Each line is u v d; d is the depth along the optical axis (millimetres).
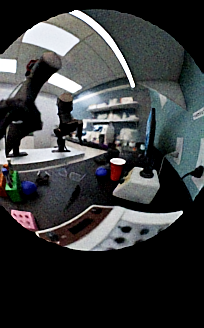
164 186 165
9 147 74
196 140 61
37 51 495
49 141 2672
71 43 597
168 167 229
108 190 235
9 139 79
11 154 248
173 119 262
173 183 118
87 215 86
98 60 1095
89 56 984
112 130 1518
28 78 83
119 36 67
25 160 289
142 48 83
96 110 1953
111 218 61
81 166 456
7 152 67
